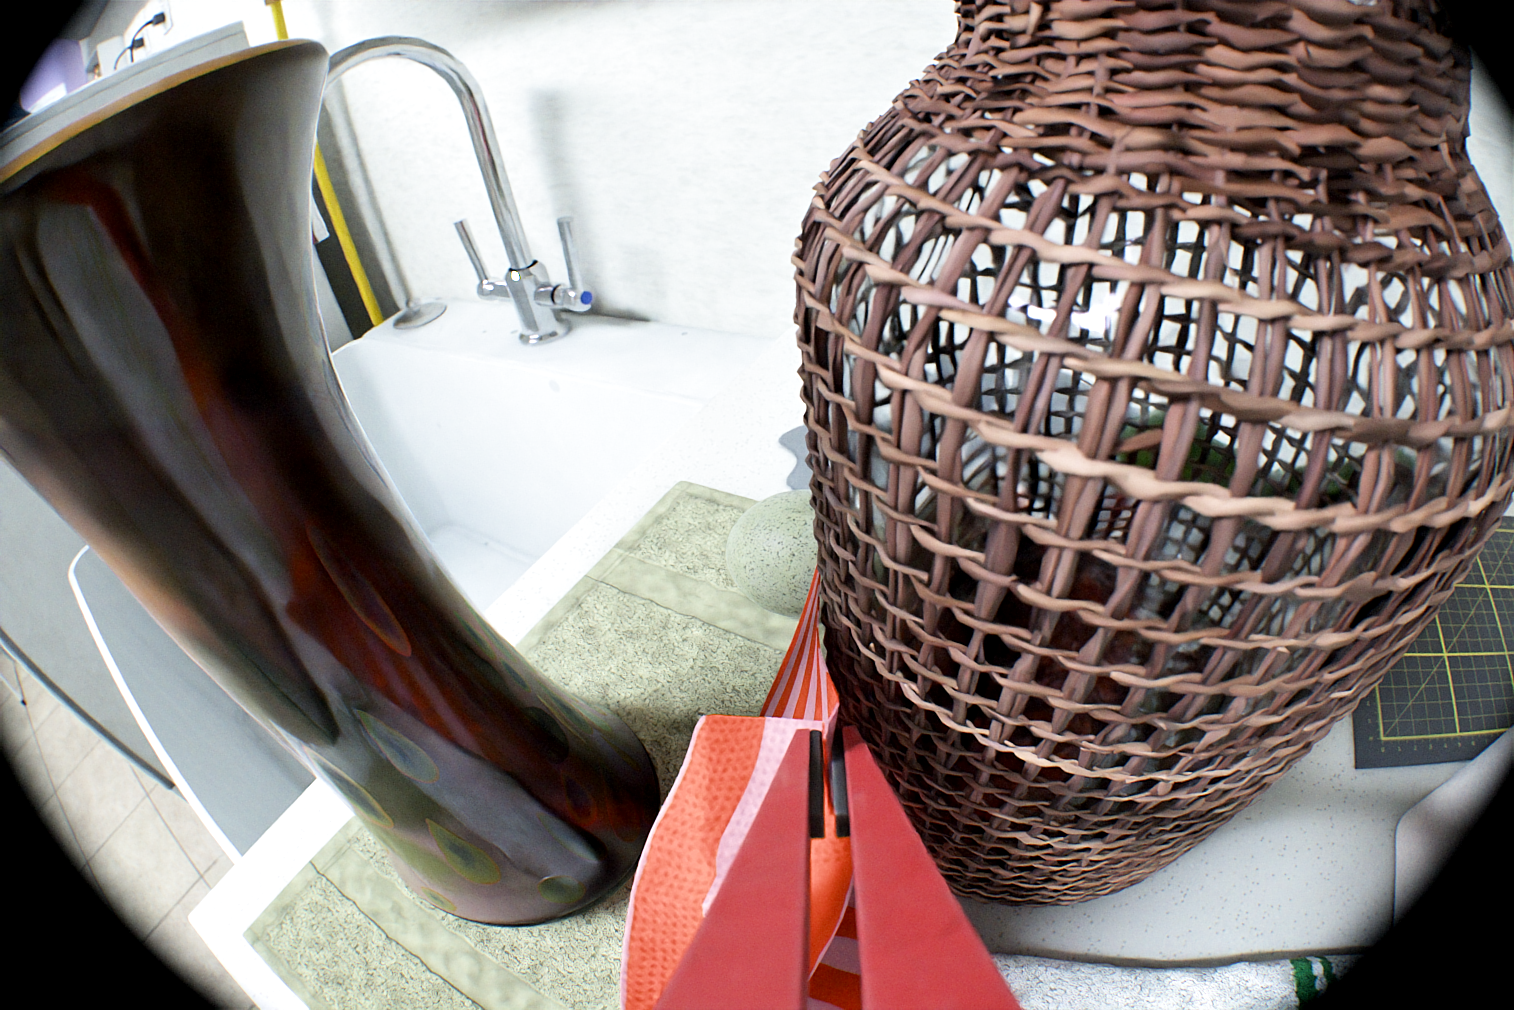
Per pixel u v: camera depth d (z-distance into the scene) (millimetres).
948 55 106
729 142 544
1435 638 231
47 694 1326
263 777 524
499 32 565
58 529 544
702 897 113
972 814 153
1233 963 152
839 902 113
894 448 102
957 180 92
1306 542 69
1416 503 62
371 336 809
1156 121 72
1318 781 202
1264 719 92
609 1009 178
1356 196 62
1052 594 93
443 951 196
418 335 779
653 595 346
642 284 693
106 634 444
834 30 441
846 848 111
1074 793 121
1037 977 161
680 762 268
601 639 327
